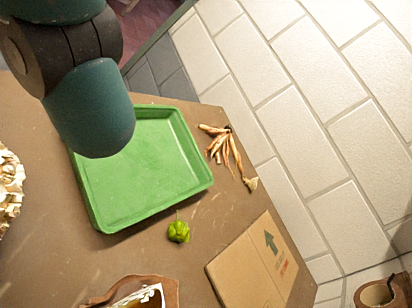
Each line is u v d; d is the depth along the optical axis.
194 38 1.106
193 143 0.584
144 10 2.938
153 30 2.829
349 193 0.725
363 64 0.751
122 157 0.428
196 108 0.787
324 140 0.786
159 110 0.562
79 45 0.065
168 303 0.312
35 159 0.298
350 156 0.738
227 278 0.433
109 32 0.074
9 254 0.216
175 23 1.181
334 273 0.708
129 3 2.307
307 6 0.864
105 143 0.076
